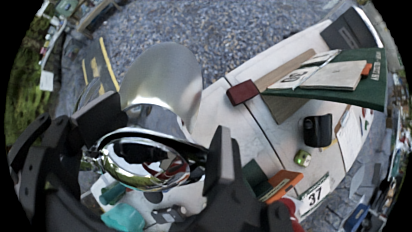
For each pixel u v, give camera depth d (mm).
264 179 367
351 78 92
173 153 65
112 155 54
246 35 1073
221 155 52
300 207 355
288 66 343
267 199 216
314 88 168
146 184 65
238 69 368
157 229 404
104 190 350
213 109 376
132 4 1139
